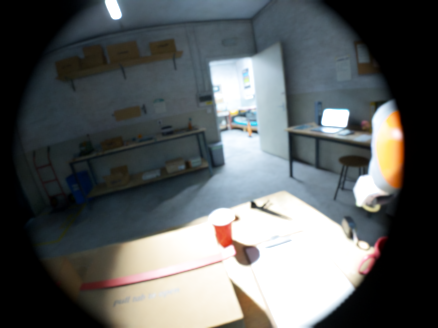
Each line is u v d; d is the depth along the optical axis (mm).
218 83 7421
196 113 3481
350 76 1801
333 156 2369
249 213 717
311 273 408
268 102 3323
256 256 504
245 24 3261
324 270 405
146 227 2054
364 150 1883
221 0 2416
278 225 616
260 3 2632
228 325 218
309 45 2220
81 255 625
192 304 249
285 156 3242
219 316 224
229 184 2735
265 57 3011
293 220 622
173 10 2481
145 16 2472
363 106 1759
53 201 3062
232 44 3303
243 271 468
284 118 2994
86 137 3068
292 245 512
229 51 3330
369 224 1370
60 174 3091
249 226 643
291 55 2608
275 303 360
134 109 2731
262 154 3811
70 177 2879
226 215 591
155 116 3299
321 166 2638
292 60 2623
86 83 2842
